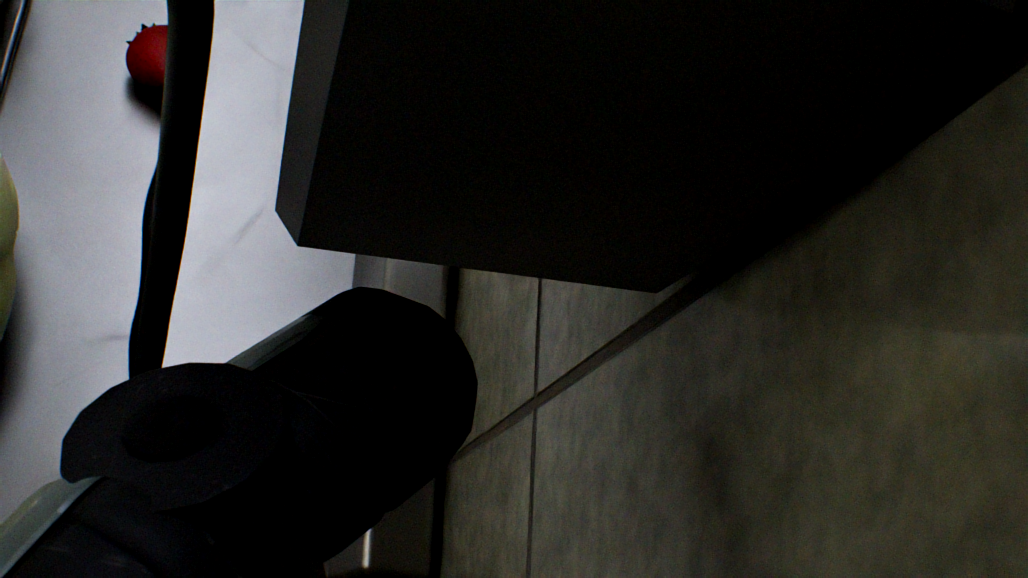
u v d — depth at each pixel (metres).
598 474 0.150
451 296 0.285
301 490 0.078
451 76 0.077
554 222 0.104
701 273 0.123
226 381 0.081
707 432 0.116
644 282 0.121
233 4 0.393
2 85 0.359
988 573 0.066
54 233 0.347
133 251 0.354
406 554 0.251
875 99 0.077
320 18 0.073
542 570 0.170
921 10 0.066
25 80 0.360
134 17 0.380
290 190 0.103
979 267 0.072
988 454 0.069
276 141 0.381
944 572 0.071
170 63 0.152
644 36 0.071
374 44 0.073
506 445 0.205
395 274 0.273
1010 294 0.069
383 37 0.072
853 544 0.084
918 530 0.075
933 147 0.080
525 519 0.184
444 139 0.087
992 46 0.073
